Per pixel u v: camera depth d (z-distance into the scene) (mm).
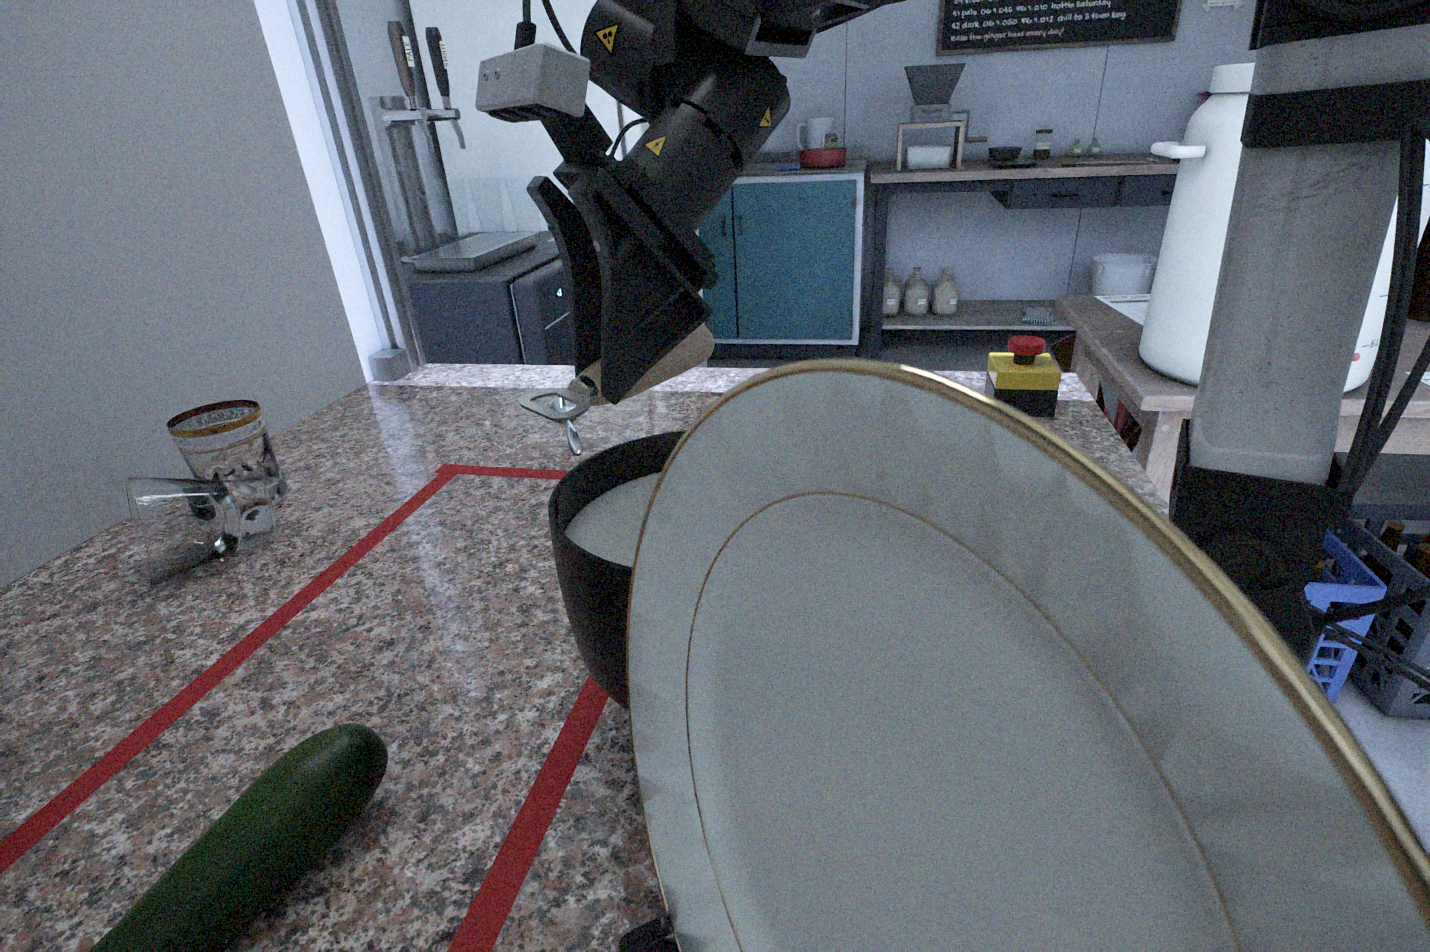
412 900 344
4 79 588
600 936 324
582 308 436
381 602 559
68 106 636
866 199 3796
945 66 3023
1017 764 156
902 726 186
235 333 813
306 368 918
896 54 3473
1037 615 141
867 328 4109
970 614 164
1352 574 1447
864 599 194
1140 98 3371
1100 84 3375
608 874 350
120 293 687
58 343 636
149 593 585
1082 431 774
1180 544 107
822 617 211
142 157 702
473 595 561
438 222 2140
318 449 830
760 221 3343
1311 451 333
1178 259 1081
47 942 334
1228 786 110
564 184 401
